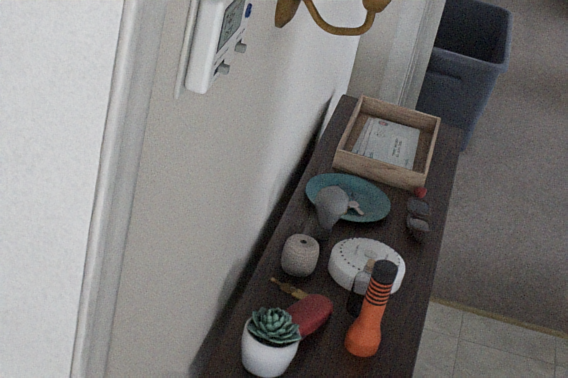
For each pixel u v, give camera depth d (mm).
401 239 1869
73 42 716
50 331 805
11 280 800
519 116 4458
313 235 1829
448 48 4565
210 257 1355
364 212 1926
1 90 746
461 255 3322
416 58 2795
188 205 1110
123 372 1019
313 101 2057
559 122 4477
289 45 1514
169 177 981
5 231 786
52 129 743
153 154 895
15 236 784
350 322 1607
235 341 1511
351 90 2824
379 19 2741
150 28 737
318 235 1812
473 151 4057
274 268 1711
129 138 765
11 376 836
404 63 2747
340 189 1786
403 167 2105
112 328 860
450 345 2854
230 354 1480
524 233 3523
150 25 735
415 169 2126
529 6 5950
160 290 1089
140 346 1067
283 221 1855
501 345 2888
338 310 1632
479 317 3007
